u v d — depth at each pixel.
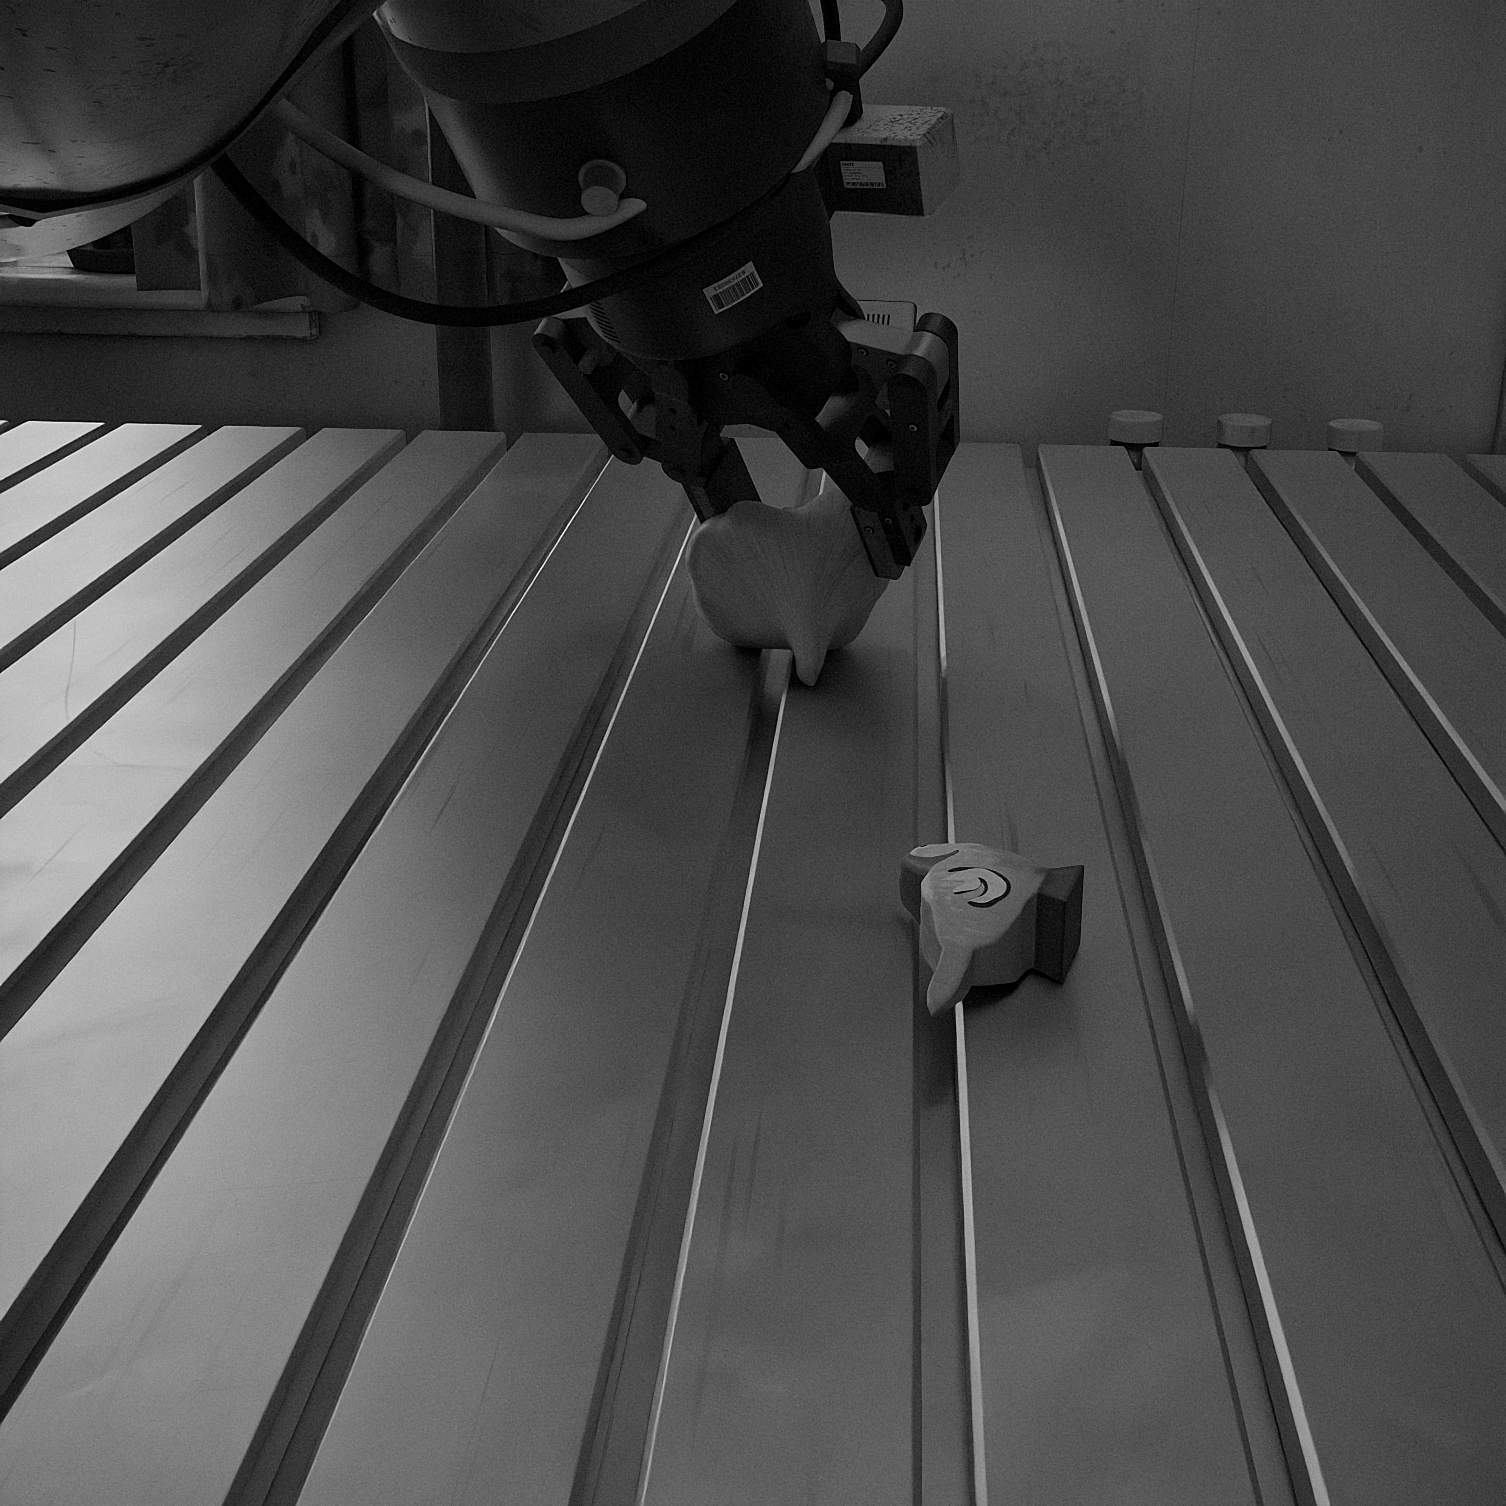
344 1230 0.348
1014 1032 0.415
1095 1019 0.420
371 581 0.724
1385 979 0.454
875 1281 0.335
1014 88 1.516
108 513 0.811
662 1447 0.297
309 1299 0.330
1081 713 0.599
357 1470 0.292
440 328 1.173
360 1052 0.405
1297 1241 0.346
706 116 0.459
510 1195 0.358
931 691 0.648
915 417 0.548
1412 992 0.433
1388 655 0.659
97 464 0.892
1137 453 1.510
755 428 1.640
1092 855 0.499
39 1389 0.308
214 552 0.757
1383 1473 0.293
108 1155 0.370
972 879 0.438
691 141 0.461
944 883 0.436
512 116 0.454
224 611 0.711
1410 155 1.503
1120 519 0.810
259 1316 0.325
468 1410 0.304
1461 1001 0.428
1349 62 1.483
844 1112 0.385
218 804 0.526
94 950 0.447
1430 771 0.553
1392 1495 0.288
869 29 1.511
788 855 0.498
